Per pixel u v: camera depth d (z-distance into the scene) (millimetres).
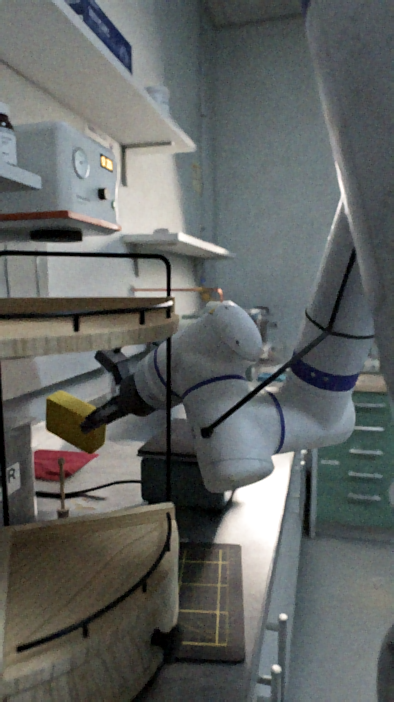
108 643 396
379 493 2307
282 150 2792
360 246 340
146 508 572
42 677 361
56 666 366
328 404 663
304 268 2845
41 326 387
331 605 1913
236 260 2946
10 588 449
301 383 666
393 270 306
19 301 485
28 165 809
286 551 1230
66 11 844
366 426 2283
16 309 486
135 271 1758
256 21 2734
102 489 892
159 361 716
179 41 2194
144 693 441
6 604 405
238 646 493
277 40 2723
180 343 694
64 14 841
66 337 336
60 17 850
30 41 931
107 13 1484
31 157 806
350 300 587
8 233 915
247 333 684
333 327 610
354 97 327
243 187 2878
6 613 401
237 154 2863
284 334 2926
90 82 1118
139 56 1741
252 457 610
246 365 676
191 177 2432
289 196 2815
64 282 1281
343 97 337
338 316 601
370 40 316
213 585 595
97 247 1461
